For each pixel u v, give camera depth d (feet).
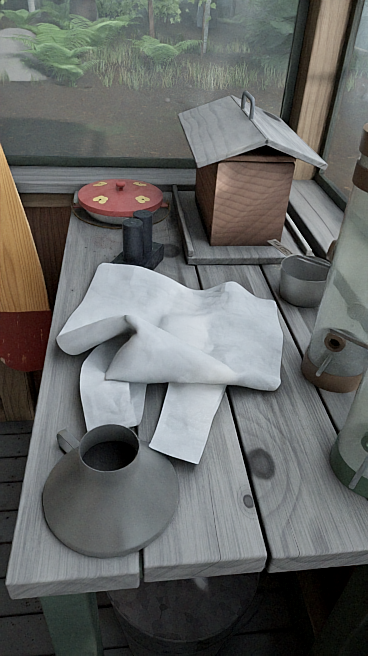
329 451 1.724
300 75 3.435
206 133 2.670
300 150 2.469
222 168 2.537
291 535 1.459
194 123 2.870
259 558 1.406
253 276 2.670
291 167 2.578
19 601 3.651
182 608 2.721
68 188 3.481
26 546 1.386
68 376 1.954
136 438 1.443
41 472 1.586
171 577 1.414
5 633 3.475
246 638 3.537
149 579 1.405
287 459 1.685
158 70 22.266
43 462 1.618
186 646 2.706
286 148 2.396
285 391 1.956
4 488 4.410
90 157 3.683
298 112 3.493
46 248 4.117
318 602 3.623
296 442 1.748
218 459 1.668
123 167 3.764
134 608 2.722
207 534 1.446
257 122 2.620
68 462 1.508
